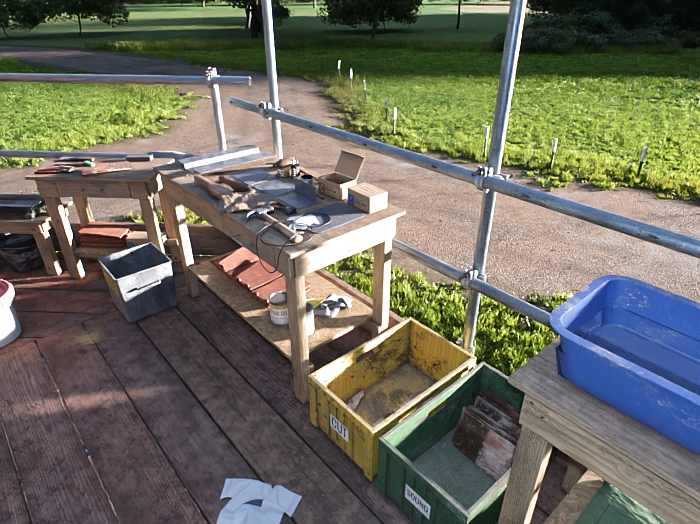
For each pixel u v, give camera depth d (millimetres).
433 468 1863
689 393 866
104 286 3024
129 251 2825
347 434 1844
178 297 2917
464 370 1995
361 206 2063
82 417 2106
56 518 1707
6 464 1899
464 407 1926
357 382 2160
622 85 23125
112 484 1823
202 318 2733
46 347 2514
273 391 2241
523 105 19090
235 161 2552
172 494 1787
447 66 28500
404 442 1775
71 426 2063
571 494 1546
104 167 2793
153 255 2919
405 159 1976
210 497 1777
